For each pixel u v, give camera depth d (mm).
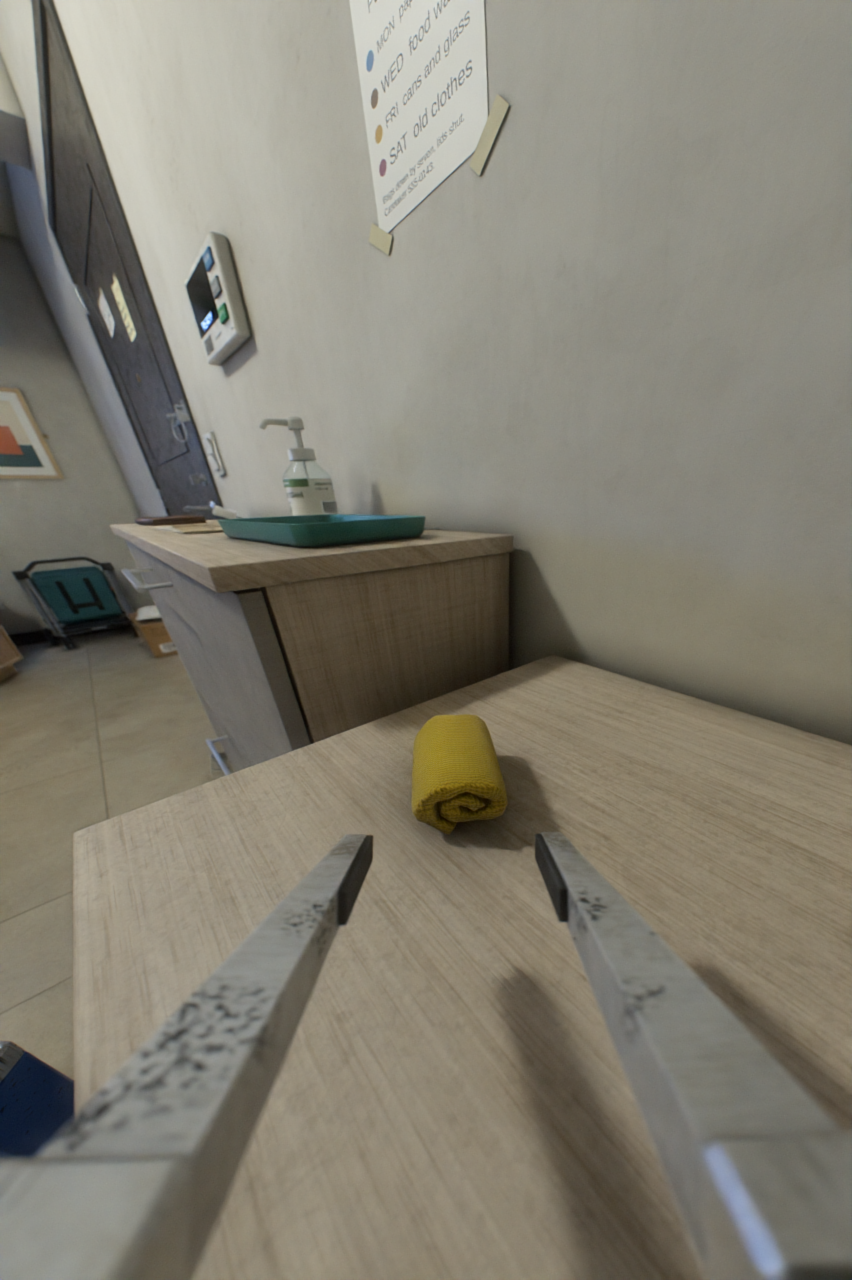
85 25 681
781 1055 120
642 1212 95
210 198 601
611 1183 99
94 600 2524
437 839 200
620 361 289
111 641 2639
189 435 1154
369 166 379
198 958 151
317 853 194
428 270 375
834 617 255
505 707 323
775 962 144
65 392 2337
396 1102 113
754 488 260
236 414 842
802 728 292
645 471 304
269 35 407
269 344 637
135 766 1365
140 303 1026
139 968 148
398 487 533
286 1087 117
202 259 639
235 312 641
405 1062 121
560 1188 98
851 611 248
